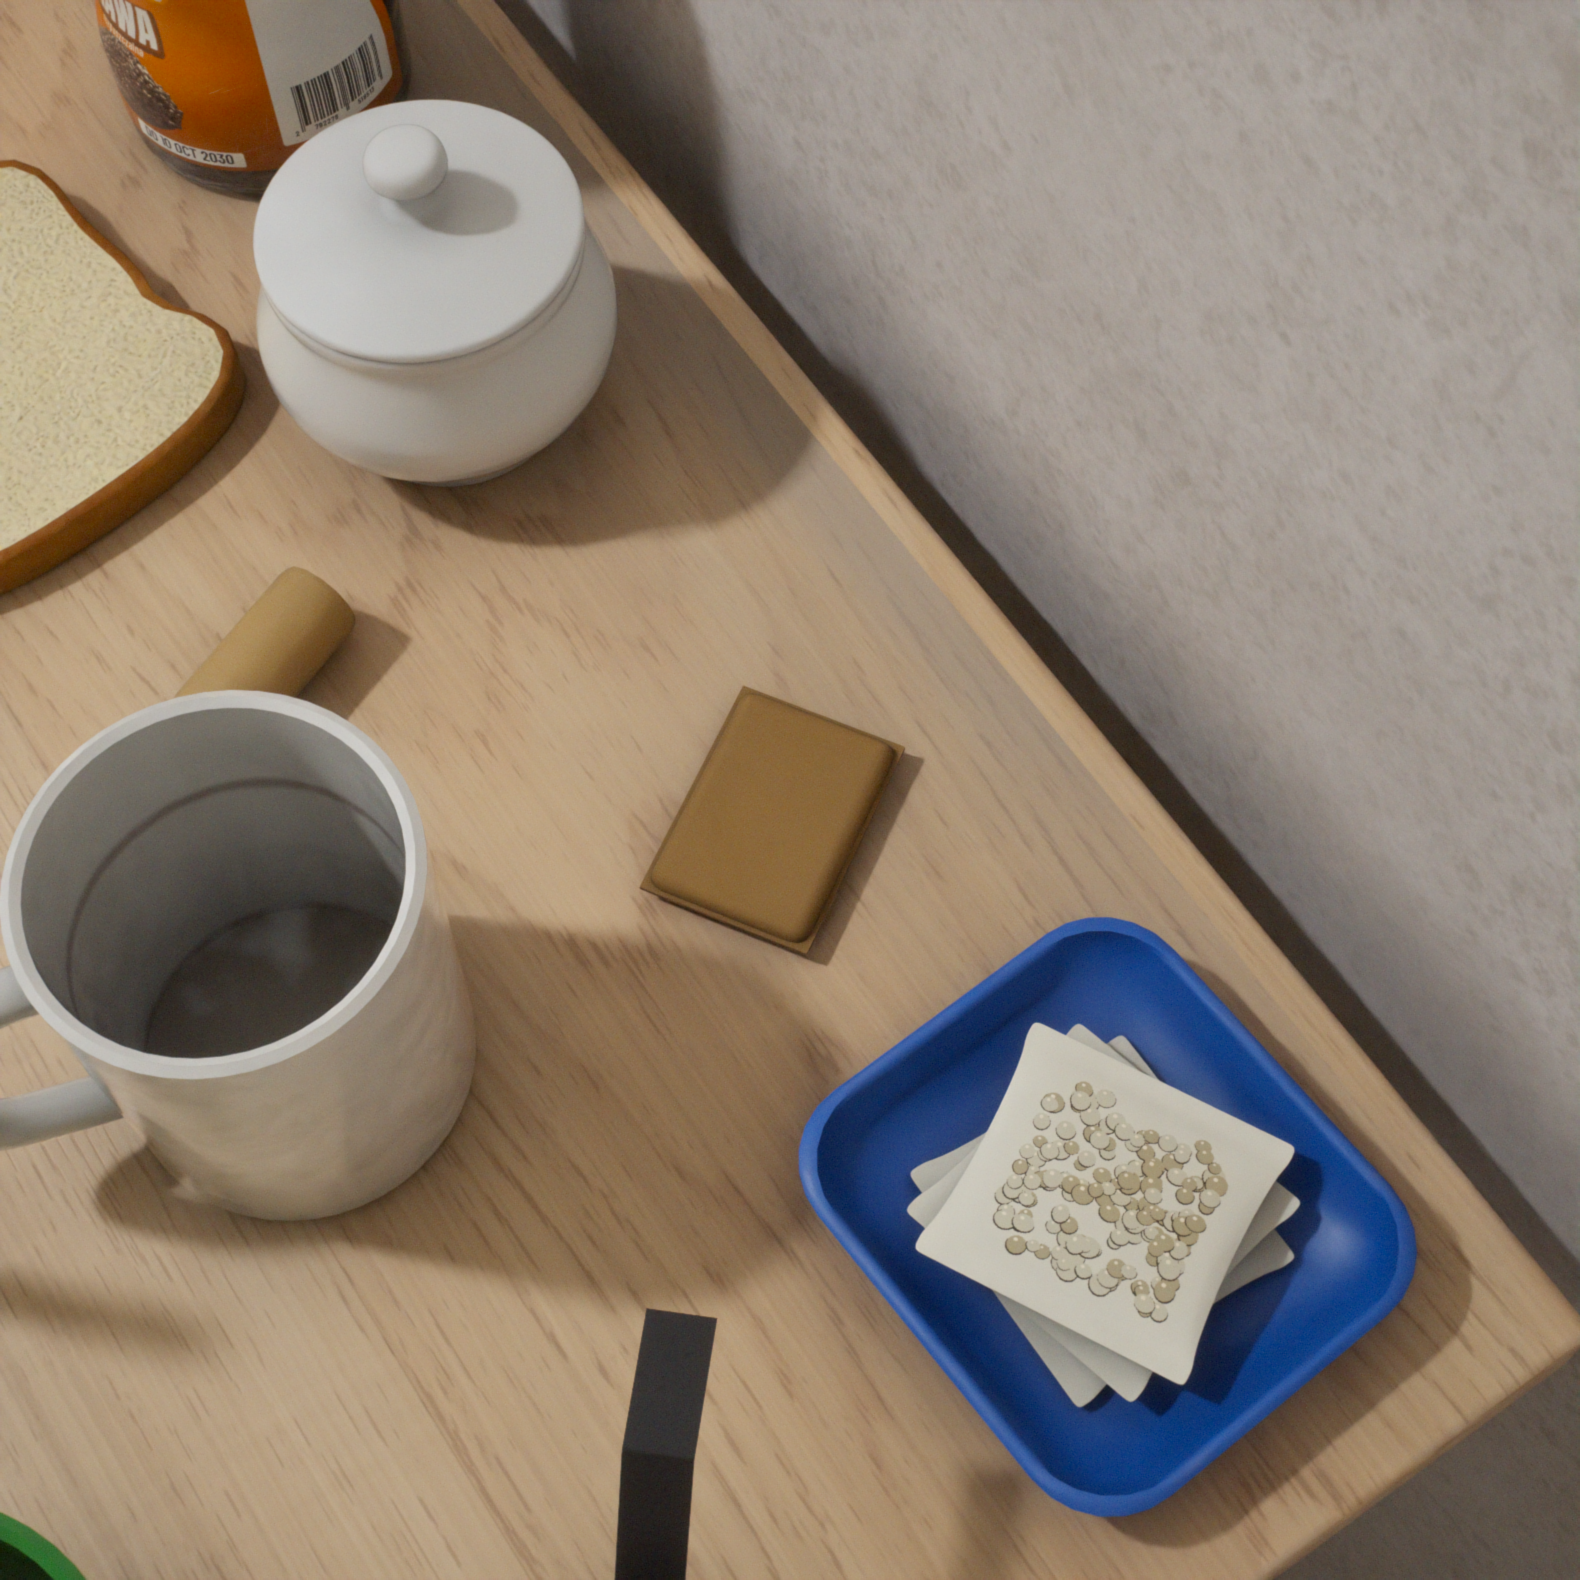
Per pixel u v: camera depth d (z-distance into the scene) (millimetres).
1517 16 365
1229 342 490
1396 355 441
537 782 592
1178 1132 529
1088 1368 519
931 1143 546
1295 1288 529
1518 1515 685
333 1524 513
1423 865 534
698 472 632
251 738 502
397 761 595
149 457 620
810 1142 531
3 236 653
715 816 577
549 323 582
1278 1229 536
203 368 632
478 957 571
